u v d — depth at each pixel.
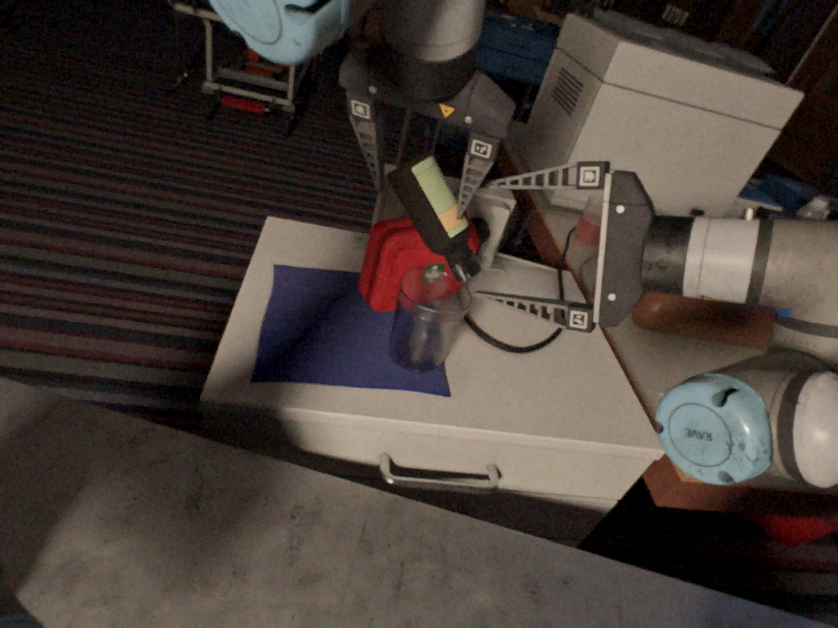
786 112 1.132
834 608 1.425
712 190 1.244
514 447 0.570
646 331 0.905
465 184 0.425
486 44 2.750
